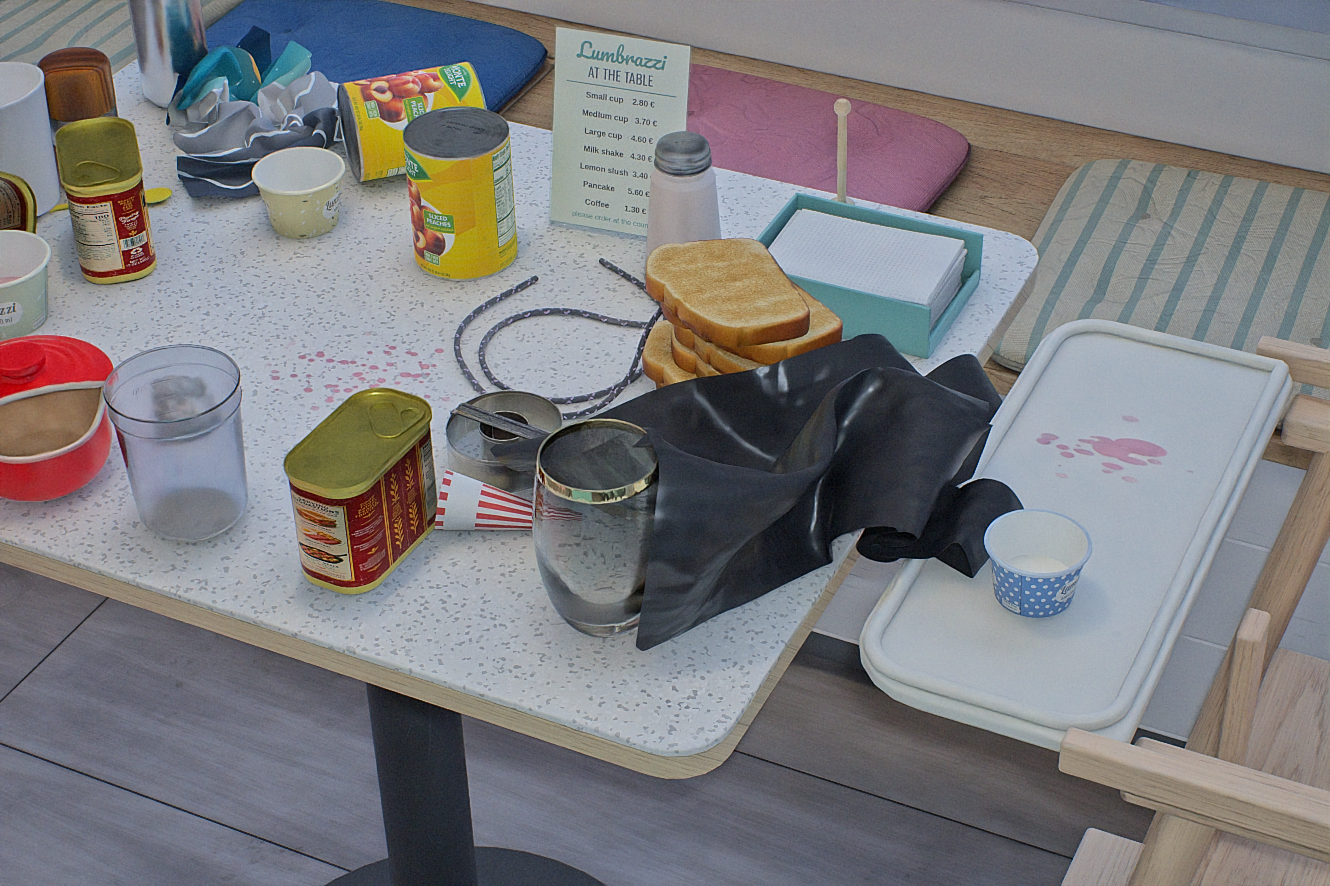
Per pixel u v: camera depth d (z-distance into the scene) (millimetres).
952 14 2447
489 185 1640
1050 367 1524
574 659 1345
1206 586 2128
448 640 1361
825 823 2261
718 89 2443
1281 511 2046
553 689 1325
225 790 2313
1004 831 2248
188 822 2279
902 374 1397
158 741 2372
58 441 1515
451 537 1439
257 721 2393
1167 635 1308
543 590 1396
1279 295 2102
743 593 1378
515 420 1505
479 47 2530
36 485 1452
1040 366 1515
